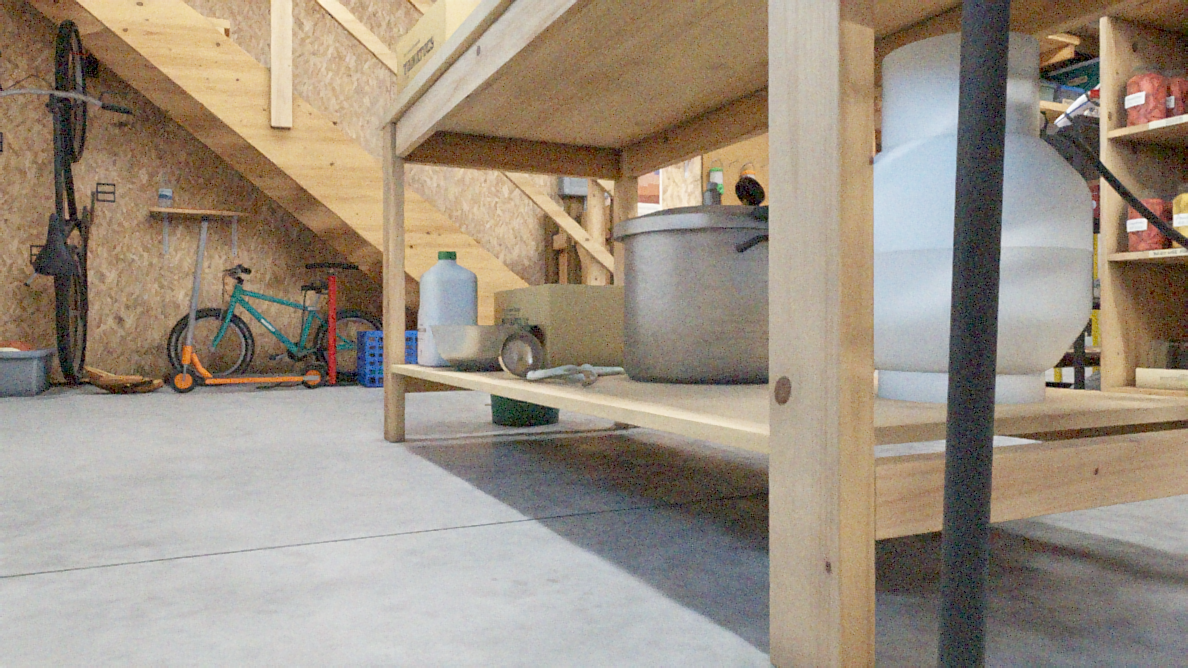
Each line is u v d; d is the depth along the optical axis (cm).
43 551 110.0
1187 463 84.7
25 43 423.7
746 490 149.9
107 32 427.7
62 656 74.7
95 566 103.0
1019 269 95.6
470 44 155.7
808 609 68.0
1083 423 91.2
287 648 76.4
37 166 425.9
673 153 219.6
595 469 172.6
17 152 422.3
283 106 383.6
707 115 205.0
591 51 159.8
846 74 65.0
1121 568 101.0
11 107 421.1
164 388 410.2
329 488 152.8
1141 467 81.4
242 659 73.9
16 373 359.7
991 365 52.1
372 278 485.6
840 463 64.8
